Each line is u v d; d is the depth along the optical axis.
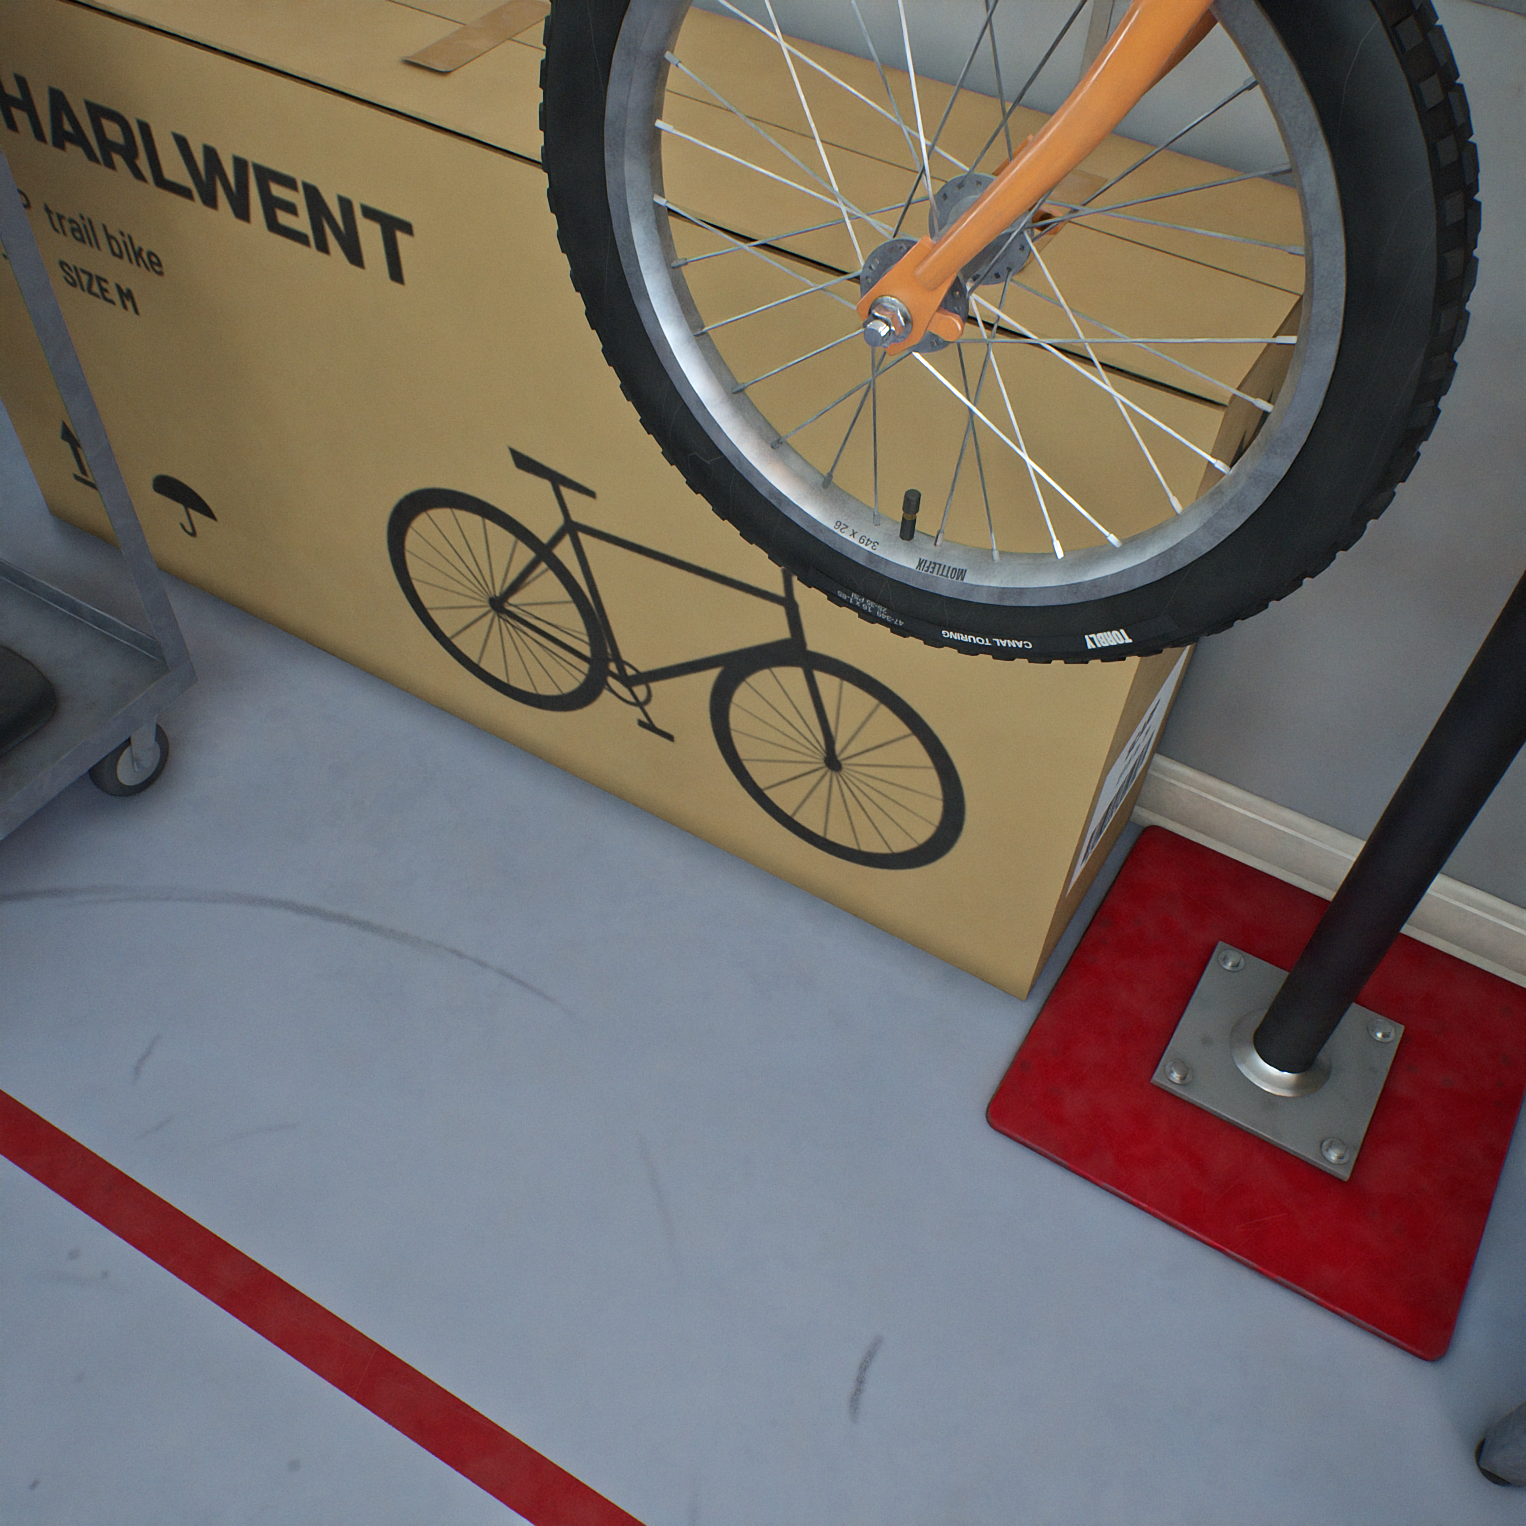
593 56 0.682
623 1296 1.404
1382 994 1.648
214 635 1.949
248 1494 1.280
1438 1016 1.632
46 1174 1.459
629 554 1.472
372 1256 1.419
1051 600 0.757
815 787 1.570
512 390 1.401
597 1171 1.483
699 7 1.412
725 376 0.797
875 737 1.461
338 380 1.533
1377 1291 1.427
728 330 1.212
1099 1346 1.393
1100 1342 1.396
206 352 1.625
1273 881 1.744
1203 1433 1.347
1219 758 1.698
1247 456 0.654
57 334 1.347
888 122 1.256
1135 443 1.081
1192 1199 1.480
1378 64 0.514
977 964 1.634
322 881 1.700
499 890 1.702
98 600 1.982
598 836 1.759
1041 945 1.548
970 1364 1.377
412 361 1.450
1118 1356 1.388
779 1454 1.319
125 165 1.481
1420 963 1.677
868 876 1.630
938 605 0.798
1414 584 1.422
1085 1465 1.325
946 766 1.434
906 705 1.404
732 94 1.277
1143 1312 1.416
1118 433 1.083
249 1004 1.592
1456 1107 1.560
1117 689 1.250
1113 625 0.741
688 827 1.761
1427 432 0.609
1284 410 0.624
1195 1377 1.379
